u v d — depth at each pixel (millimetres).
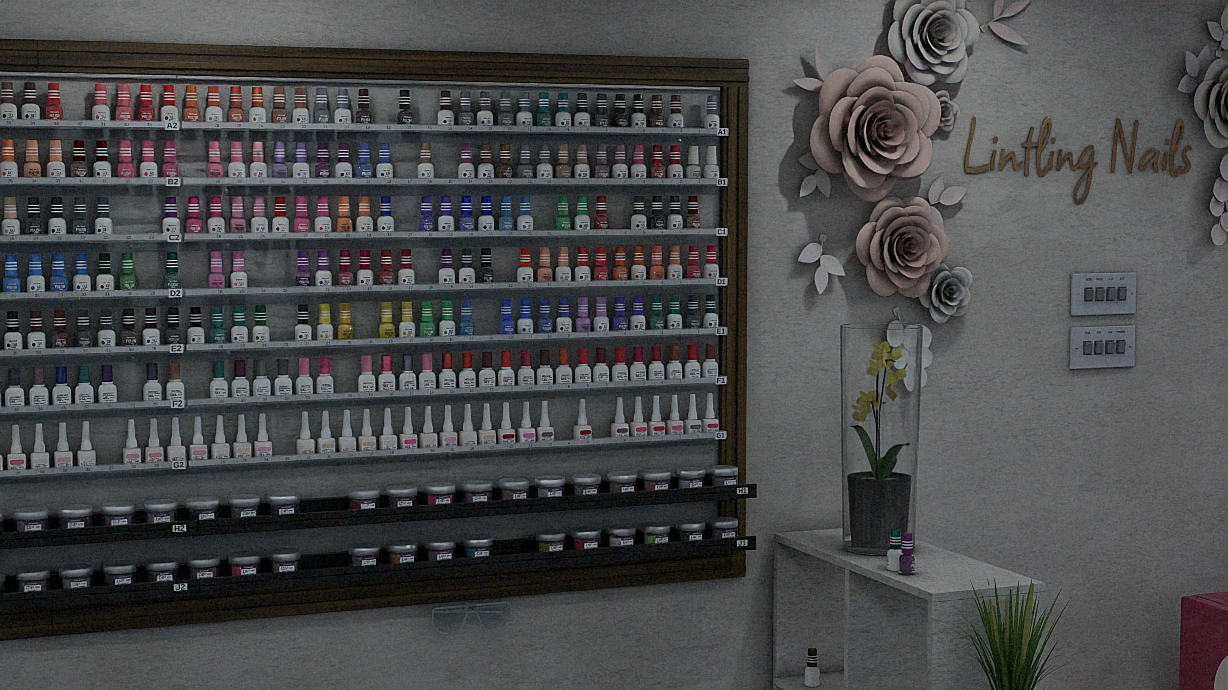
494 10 3334
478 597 3388
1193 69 3885
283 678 3288
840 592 3653
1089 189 3830
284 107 3201
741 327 3536
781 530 3633
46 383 3091
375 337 3293
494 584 3398
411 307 3284
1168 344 3941
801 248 3600
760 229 3565
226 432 3209
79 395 3080
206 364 3187
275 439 3241
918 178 3684
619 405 3445
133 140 3112
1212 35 3900
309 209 3231
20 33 3040
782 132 3565
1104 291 3850
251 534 3239
